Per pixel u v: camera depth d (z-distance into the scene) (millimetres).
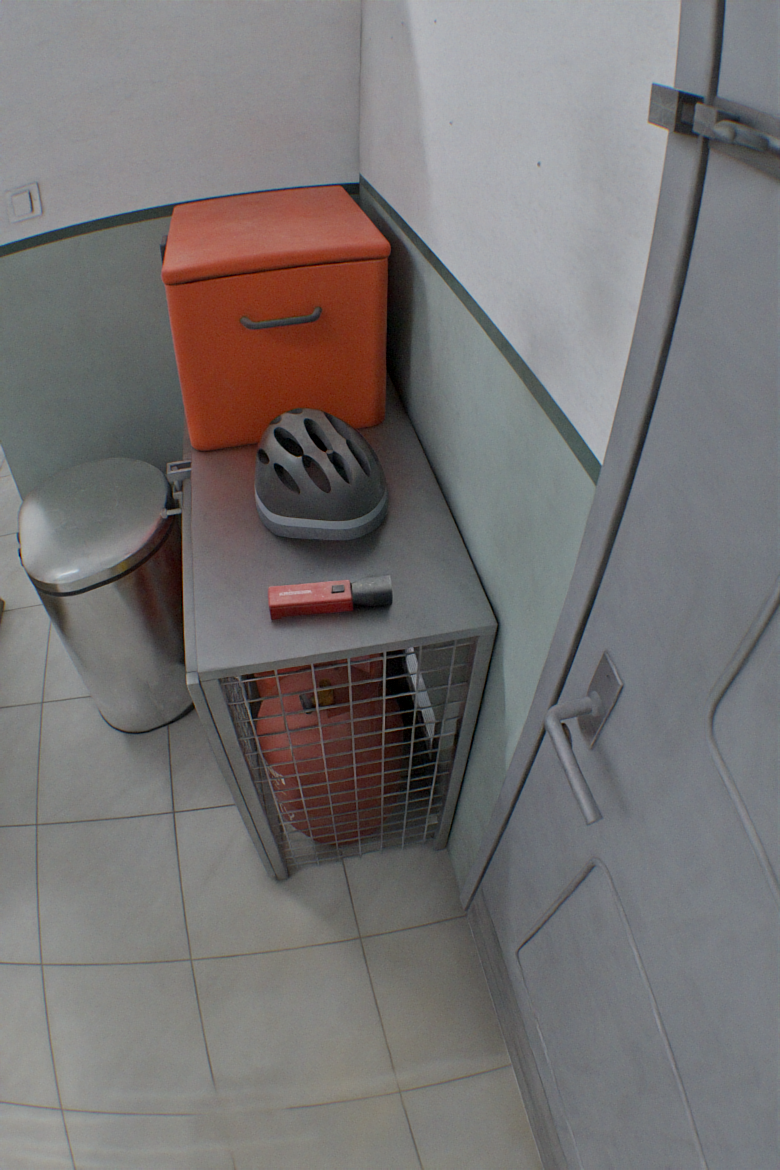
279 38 1034
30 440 1622
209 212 1128
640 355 467
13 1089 1013
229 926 1402
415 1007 1283
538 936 923
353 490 958
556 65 448
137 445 1736
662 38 305
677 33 288
